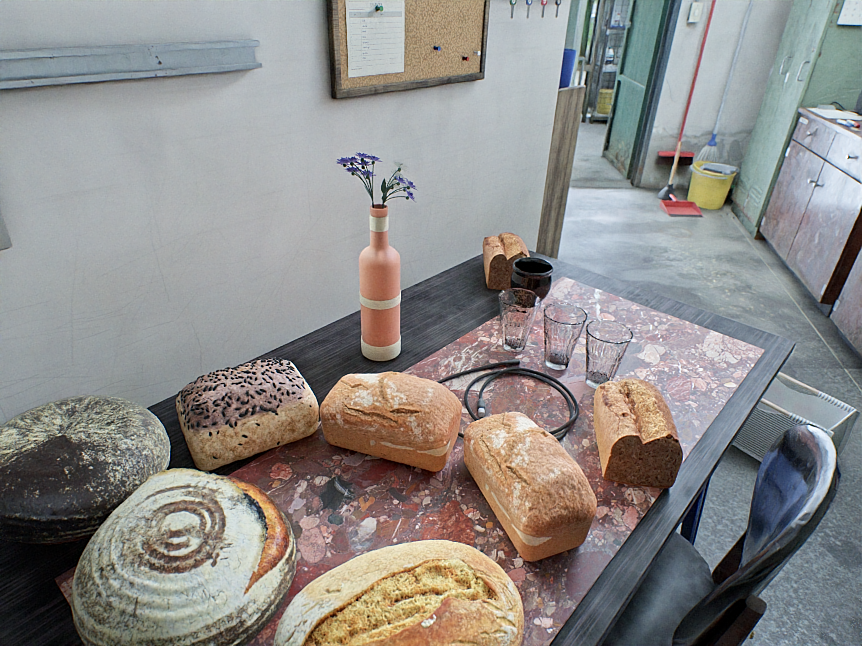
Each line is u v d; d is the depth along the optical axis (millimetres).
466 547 658
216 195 970
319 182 1124
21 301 807
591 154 5464
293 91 1006
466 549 651
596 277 1449
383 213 963
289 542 647
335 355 1110
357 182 1198
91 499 663
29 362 845
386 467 852
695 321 1268
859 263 2467
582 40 6668
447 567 616
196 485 656
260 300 1122
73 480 663
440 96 1289
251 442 839
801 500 701
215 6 856
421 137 1292
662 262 3311
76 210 817
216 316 1060
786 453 848
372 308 1032
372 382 854
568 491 689
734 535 1647
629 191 4479
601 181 4692
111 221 858
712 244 3574
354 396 846
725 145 4406
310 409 868
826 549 1615
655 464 815
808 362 2444
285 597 629
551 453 723
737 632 647
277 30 942
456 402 855
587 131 6360
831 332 2671
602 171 4956
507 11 1353
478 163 1488
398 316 1069
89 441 712
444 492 814
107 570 569
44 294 826
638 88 4523
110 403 779
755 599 637
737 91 4202
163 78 838
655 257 3371
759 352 1160
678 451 797
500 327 1215
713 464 882
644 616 944
